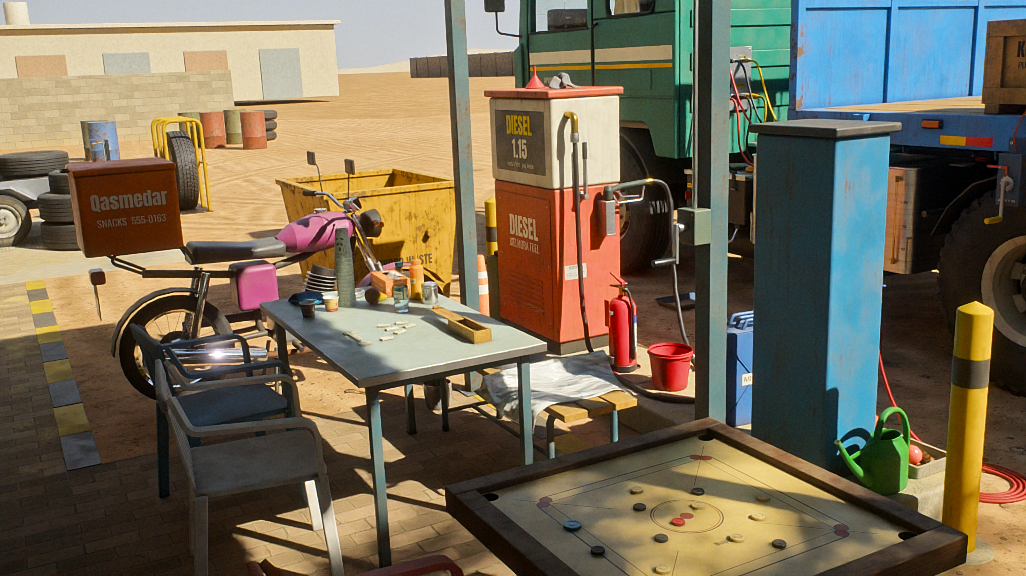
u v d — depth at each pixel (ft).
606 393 12.470
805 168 11.249
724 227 10.699
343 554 11.555
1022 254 16.070
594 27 24.989
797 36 18.753
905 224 17.415
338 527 12.243
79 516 12.846
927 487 11.604
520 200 17.700
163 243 15.499
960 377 10.530
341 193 20.589
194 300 16.541
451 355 11.008
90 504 13.196
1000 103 15.701
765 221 11.968
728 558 6.706
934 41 20.752
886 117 17.175
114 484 13.817
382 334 11.995
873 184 11.210
